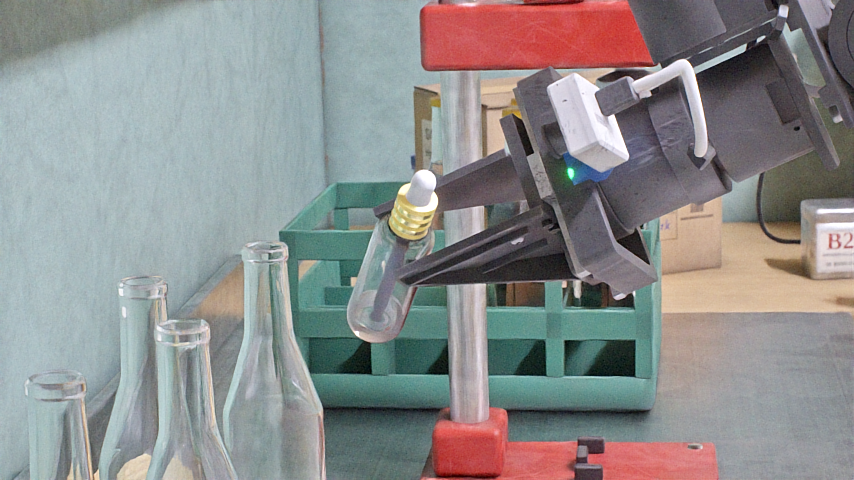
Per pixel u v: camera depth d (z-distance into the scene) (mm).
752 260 2205
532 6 1284
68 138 1377
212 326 1748
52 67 1341
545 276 956
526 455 1397
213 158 1835
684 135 893
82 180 1410
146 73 1592
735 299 2025
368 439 1493
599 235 888
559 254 963
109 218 1480
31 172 1293
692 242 2153
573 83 853
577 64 1287
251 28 2016
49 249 1331
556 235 938
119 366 1504
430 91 2159
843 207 2084
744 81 889
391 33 2428
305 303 1628
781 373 1637
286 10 2212
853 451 1427
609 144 851
